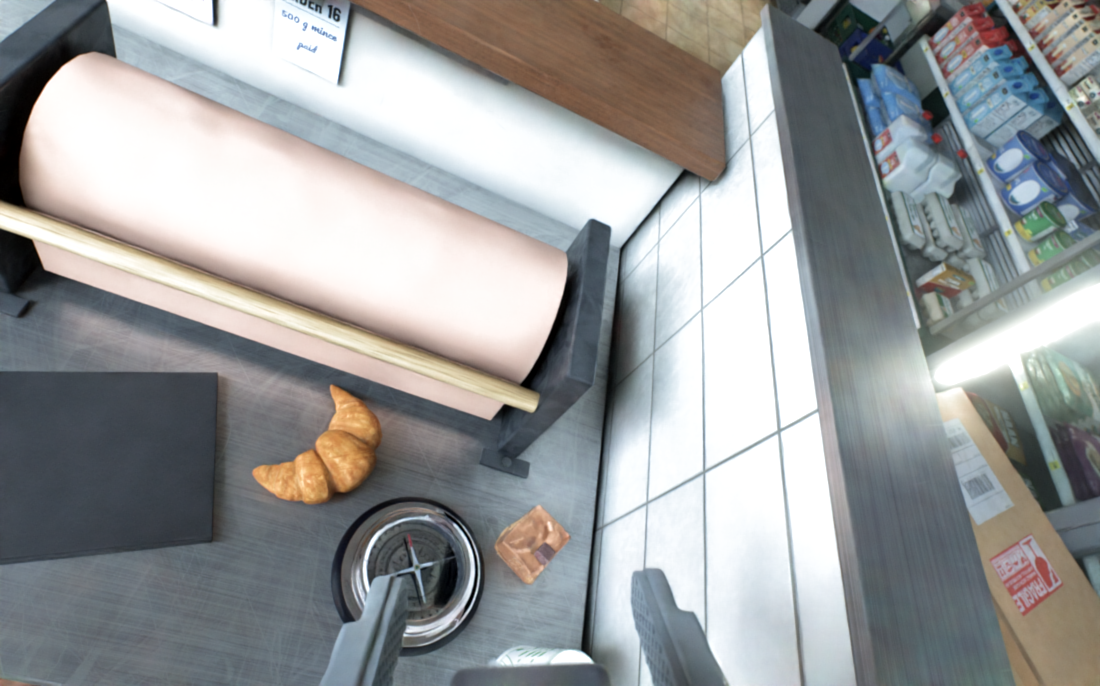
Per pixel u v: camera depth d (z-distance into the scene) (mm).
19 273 567
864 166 656
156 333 611
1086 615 1241
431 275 571
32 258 578
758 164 675
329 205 546
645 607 196
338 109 844
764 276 585
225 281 535
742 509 494
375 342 565
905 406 464
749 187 676
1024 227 2195
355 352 612
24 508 489
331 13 725
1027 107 2471
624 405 782
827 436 422
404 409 686
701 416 602
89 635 475
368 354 567
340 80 807
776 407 500
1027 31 2531
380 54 769
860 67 3197
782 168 624
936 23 3106
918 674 340
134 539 510
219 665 500
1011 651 1092
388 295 568
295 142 569
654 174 863
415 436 675
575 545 691
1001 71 2532
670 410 665
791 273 546
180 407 577
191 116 526
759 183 658
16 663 449
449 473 670
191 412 579
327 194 548
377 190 574
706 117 760
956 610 378
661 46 806
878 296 530
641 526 634
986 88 2569
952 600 381
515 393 603
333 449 578
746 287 608
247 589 536
